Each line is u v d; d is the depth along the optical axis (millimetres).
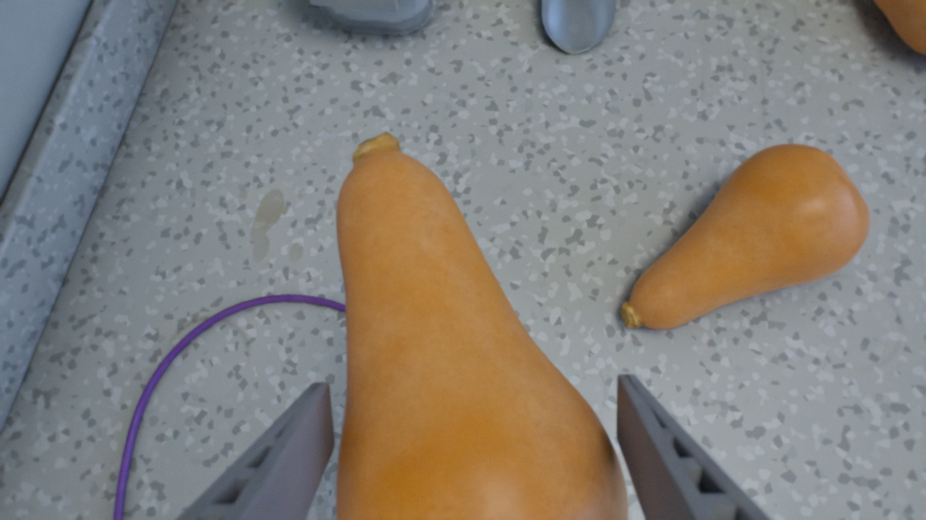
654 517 115
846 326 341
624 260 359
